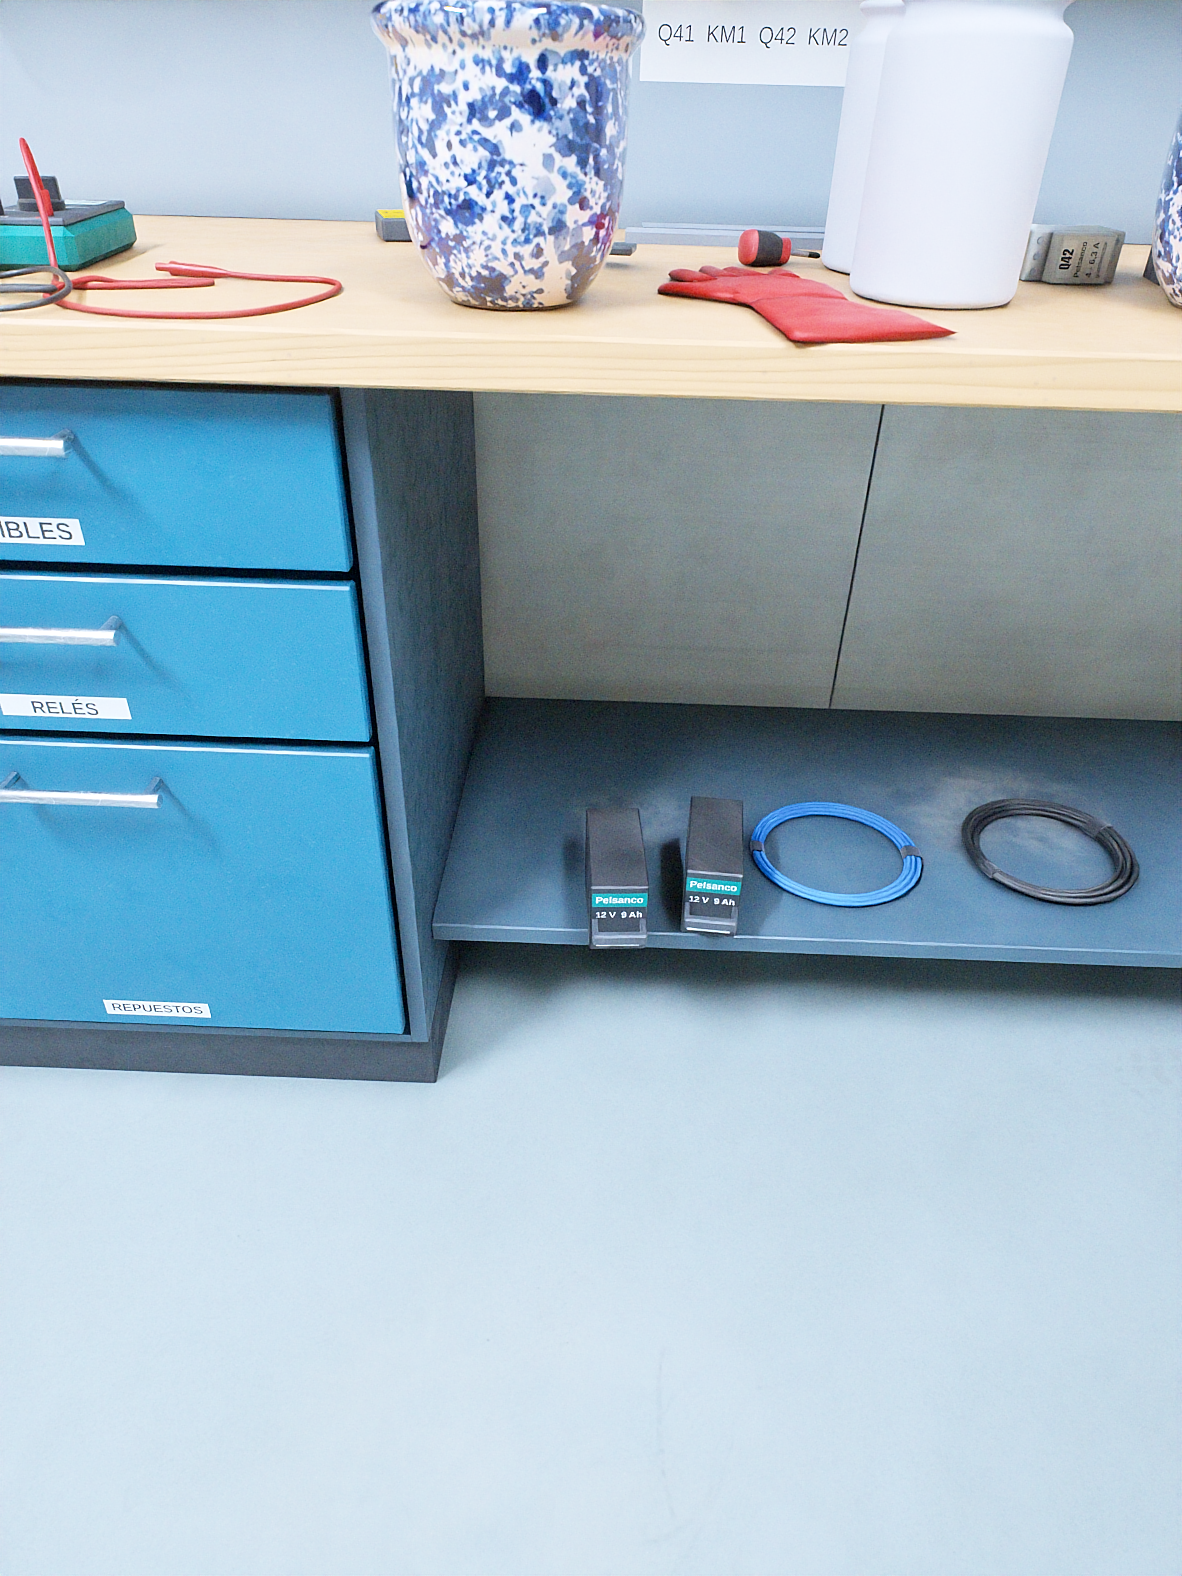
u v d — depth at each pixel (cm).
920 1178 119.2
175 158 126.0
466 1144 121.6
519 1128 123.7
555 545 155.9
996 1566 87.8
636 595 160.0
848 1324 104.9
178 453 81.2
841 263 99.7
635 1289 107.4
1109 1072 132.9
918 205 81.2
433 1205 114.9
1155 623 159.9
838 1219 114.6
